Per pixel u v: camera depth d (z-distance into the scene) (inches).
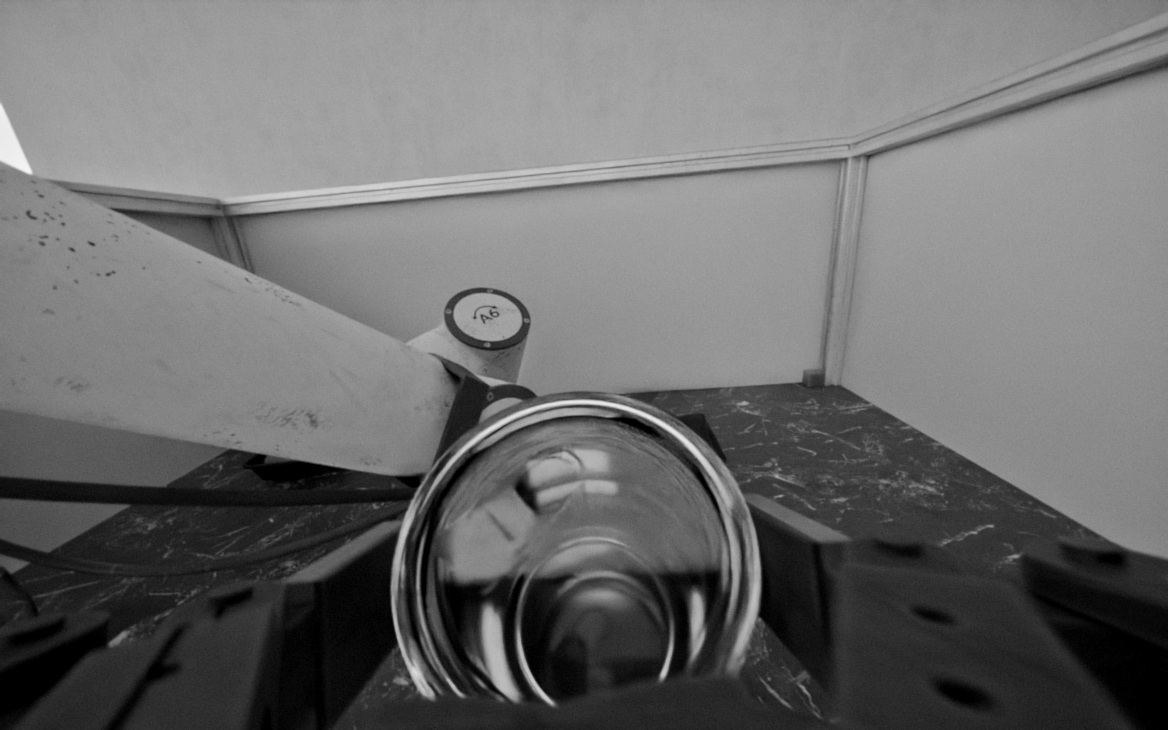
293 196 37.43
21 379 4.80
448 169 40.47
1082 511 20.95
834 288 38.57
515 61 37.30
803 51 35.78
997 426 25.17
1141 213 17.95
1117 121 18.54
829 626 2.37
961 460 27.25
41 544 25.57
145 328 5.30
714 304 40.77
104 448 29.13
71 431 27.39
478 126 39.13
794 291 40.12
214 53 38.55
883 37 35.14
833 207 37.67
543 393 44.32
